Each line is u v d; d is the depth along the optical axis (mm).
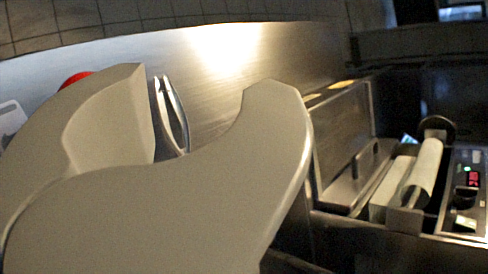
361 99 540
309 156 70
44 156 56
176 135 346
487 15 4926
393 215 300
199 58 364
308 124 83
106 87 86
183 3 1315
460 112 1380
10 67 200
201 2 1397
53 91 234
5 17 733
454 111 1406
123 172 56
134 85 105
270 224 51
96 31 1016
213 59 381
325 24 617
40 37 850
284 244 485
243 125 75
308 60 563
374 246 337
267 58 466
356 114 522
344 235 370
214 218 51
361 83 539
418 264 293
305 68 555
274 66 481
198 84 366
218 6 1485
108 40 271
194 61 358
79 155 73
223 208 53
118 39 279
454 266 254
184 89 350
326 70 623
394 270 325
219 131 398
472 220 265
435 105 1485
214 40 380
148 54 309
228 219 51
